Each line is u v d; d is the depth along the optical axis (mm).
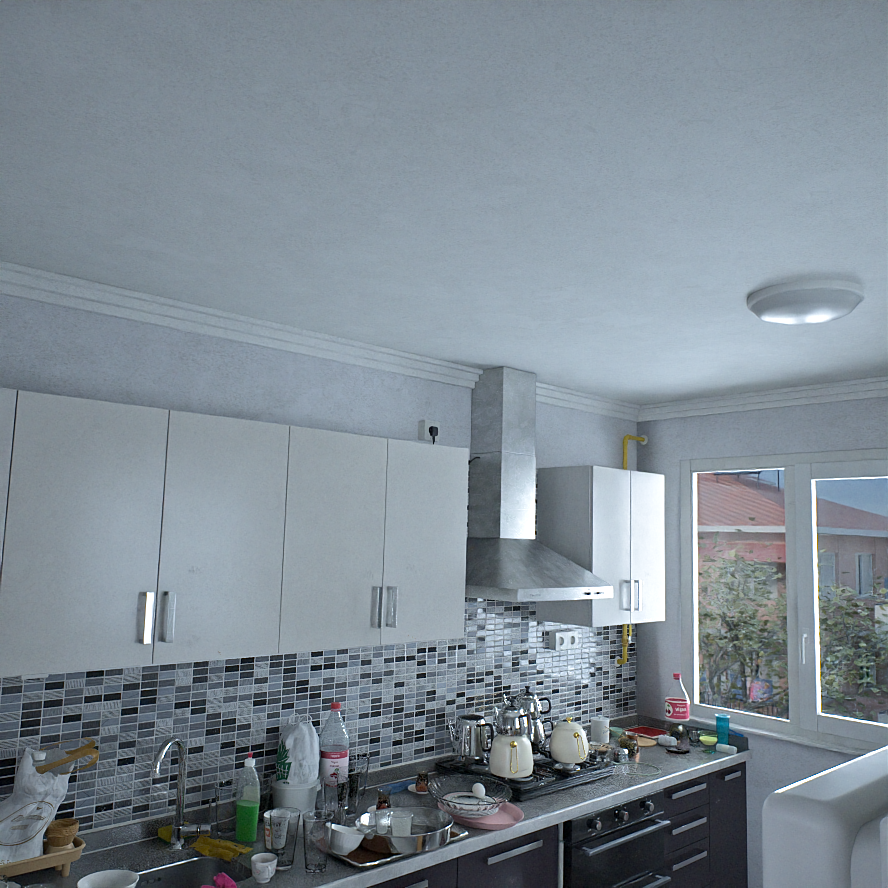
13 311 2374
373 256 2181
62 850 2230
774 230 1926
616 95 1364
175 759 2610
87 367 2506
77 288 2457
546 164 1621
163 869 2392
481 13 1161
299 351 3008
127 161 1659
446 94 1376
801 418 3811
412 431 3381
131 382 2595
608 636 4188
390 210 1871
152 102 1428
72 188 1798
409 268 2270
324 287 2466
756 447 3960
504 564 3234
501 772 3017
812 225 1890
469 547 3476
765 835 442
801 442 3799
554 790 3084
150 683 2572
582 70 1295
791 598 3792
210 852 2440
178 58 1293
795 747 3682
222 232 2037
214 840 2469
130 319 2593
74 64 1317
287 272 2334
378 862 2342
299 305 2667
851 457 3656
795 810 432
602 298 2499
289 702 2904
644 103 1387
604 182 1695
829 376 3537
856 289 2289
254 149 1592
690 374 3575
